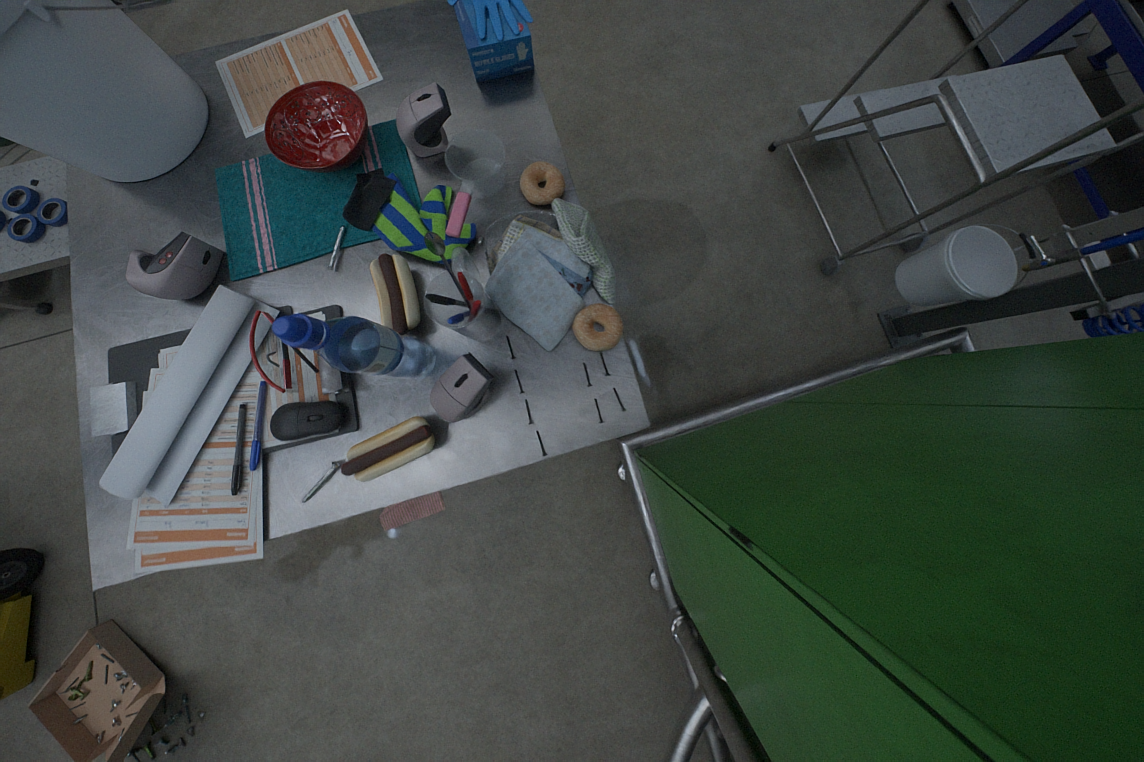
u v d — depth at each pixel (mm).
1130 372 505
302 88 527
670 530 848
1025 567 241
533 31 1744
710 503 528
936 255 1150
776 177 1656
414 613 1296
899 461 466
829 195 1652
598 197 1602
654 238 1579
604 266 517
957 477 382
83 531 1294
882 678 223
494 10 560
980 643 200
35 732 1179
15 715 1185
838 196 1653
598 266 518
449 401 449
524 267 513
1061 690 165
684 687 1288
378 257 507
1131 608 191
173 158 557
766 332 1527
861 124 1457
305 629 1272
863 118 1198
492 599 1315
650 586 1343
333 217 559
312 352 520
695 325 1520
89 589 1262
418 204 568
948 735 181
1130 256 1668
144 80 484
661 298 1534
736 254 1582
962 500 339
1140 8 1314
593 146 1645
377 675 1256
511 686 1268
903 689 208
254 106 592
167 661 1235
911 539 309
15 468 1321
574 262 512
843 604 262
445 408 455
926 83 1228
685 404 1463
